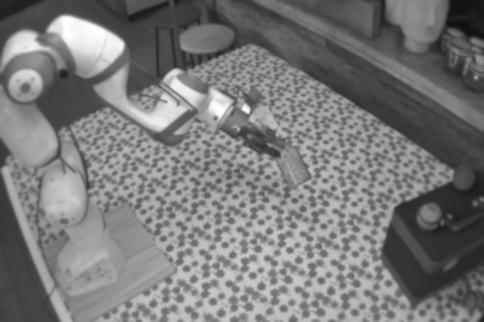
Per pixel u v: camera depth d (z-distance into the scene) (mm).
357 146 1562
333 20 1877
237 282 1186
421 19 1495
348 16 1792
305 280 1177
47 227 1356
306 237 1285
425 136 1730
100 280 1173
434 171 1445
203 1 4548
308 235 1290
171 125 1006
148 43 3916
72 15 4638
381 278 1159
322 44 2010
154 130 1006
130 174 1523
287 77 1912
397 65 1608
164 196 1438
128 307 1136
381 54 1656
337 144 1576
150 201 1424
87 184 1061
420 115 1705
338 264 1207
